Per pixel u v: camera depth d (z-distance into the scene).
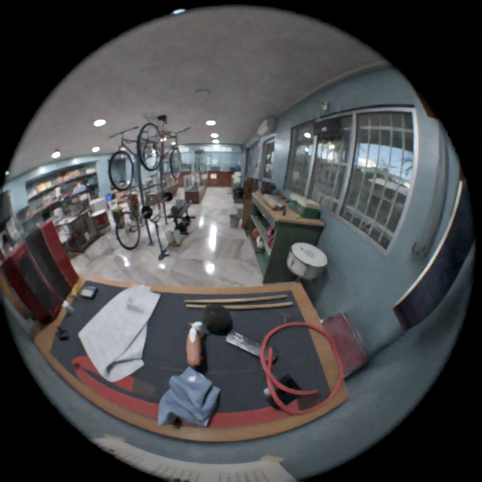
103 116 0.841
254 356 0.313
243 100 1.475
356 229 0.845
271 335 0.372
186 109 1.755
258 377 0.258
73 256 1.461
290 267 1.124
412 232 0.318
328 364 0.262
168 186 4.823
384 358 0.229
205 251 2.094
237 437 0.101
